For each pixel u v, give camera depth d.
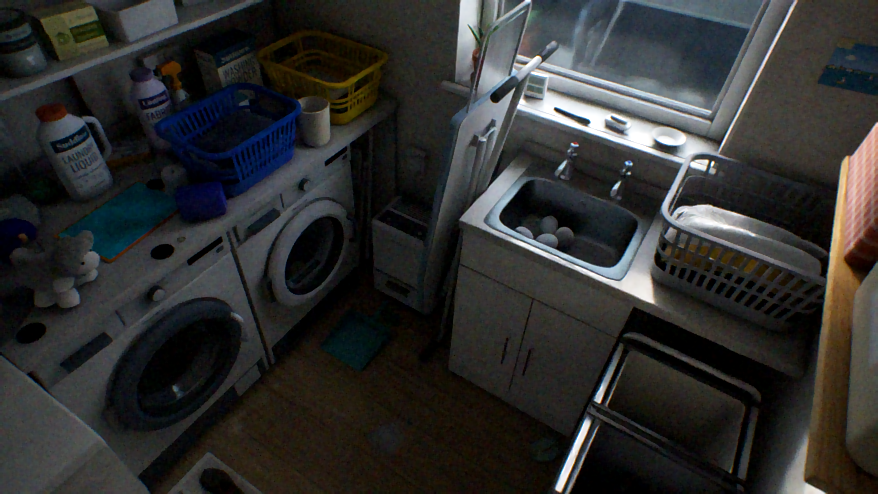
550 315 1.677
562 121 1.731
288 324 2.181
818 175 1.434
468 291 1.837
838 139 1.360
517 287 1.683
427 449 1.995
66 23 1.335
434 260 1.884
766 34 1.445
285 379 2.184
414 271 2.246
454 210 1.775
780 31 1.331
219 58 1.807
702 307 1.403
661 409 1.536
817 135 1.380
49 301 1.280
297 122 1.895
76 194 1.555
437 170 2.208
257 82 2.005
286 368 2.221
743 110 1.438
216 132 1.664
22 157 1.606
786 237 1.328
